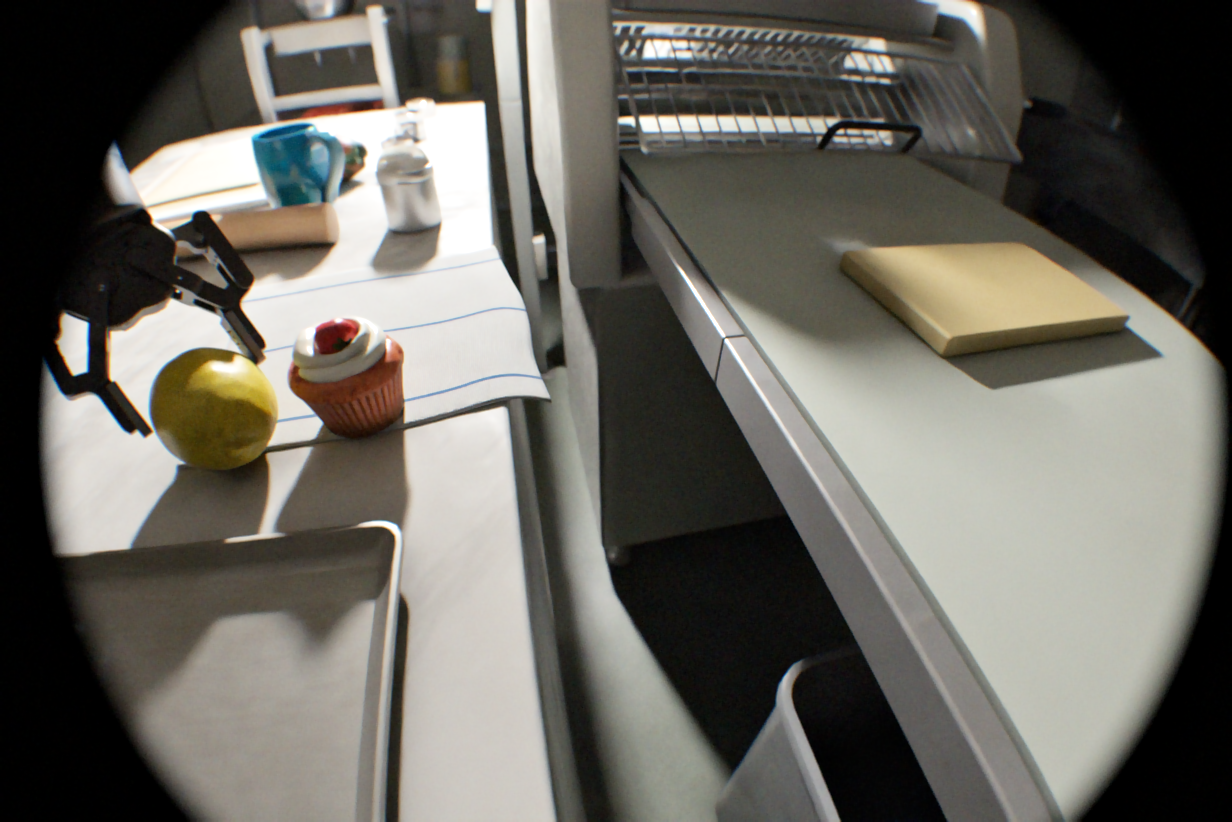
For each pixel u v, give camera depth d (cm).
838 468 30.1
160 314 45.3
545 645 45.1
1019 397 34.9
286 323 43.8
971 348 37.8
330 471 31.9
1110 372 38.0
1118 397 35.6
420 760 20.5
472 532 29.0
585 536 129.1
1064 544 25.8
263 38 102.2
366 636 24.2
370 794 18.5
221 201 64.4
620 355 77.9
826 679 52.9
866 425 32.2
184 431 26.5
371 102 131.3
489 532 29.1
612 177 62.1
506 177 283.8
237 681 22.0
